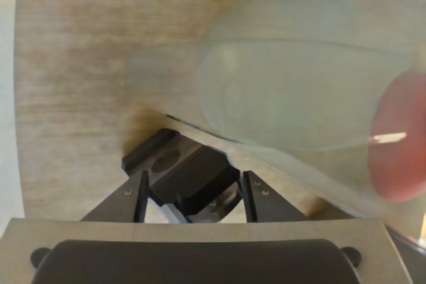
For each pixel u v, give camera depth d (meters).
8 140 0.160
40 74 0.162
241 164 0.231
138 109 0.191
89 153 0.182
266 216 0.130
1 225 0.165
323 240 0.066
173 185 0.140
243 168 0.233
